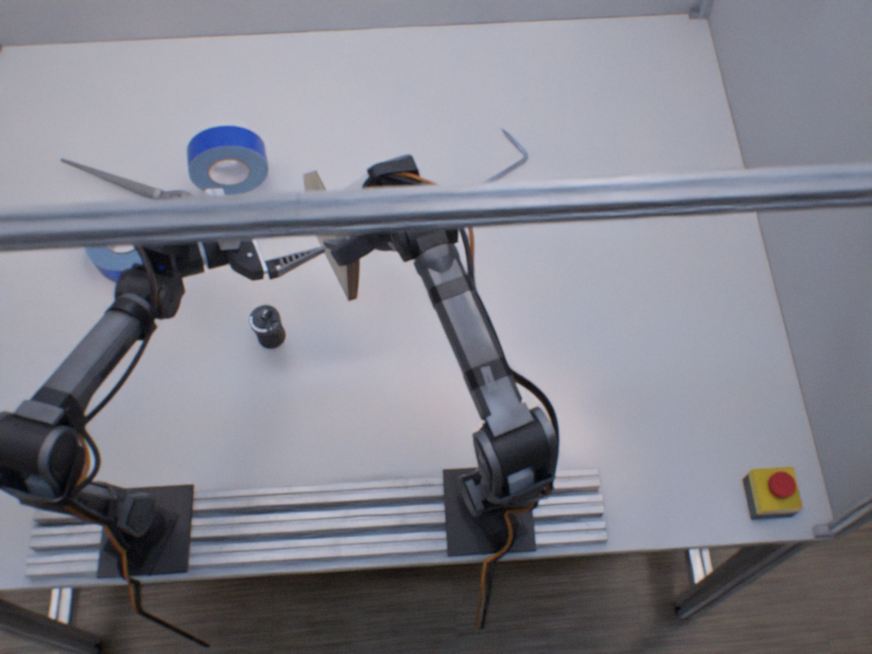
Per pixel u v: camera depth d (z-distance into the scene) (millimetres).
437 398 1501
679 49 1845
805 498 1423
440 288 1008
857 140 1265
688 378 1516
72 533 1373
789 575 2242
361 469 1446
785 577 2239
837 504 1393
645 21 1880
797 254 1491
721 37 1803
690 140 1741
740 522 1406
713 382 1513
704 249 1630
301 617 2200
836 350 1367
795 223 1492
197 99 1790
